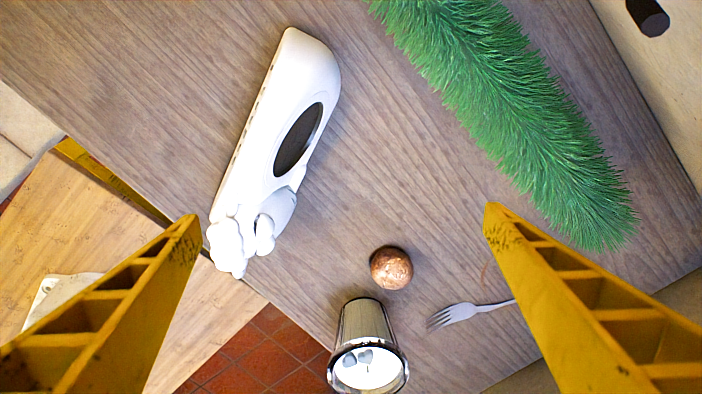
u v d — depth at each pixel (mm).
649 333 90
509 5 411
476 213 506
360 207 498
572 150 395
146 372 103
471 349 596
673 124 440
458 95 384
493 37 368
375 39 420
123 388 93
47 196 620
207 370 1810
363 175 481
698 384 75
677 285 555
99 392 84
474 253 529
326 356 1797
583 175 379
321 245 518
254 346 1762
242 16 408
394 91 442
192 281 690
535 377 597
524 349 599
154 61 423
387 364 490
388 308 562
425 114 453
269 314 1694
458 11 343
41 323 92
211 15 407
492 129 402
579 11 415
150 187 479
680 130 435
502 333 586
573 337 92
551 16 416
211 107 444
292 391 1877
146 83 431
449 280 545
